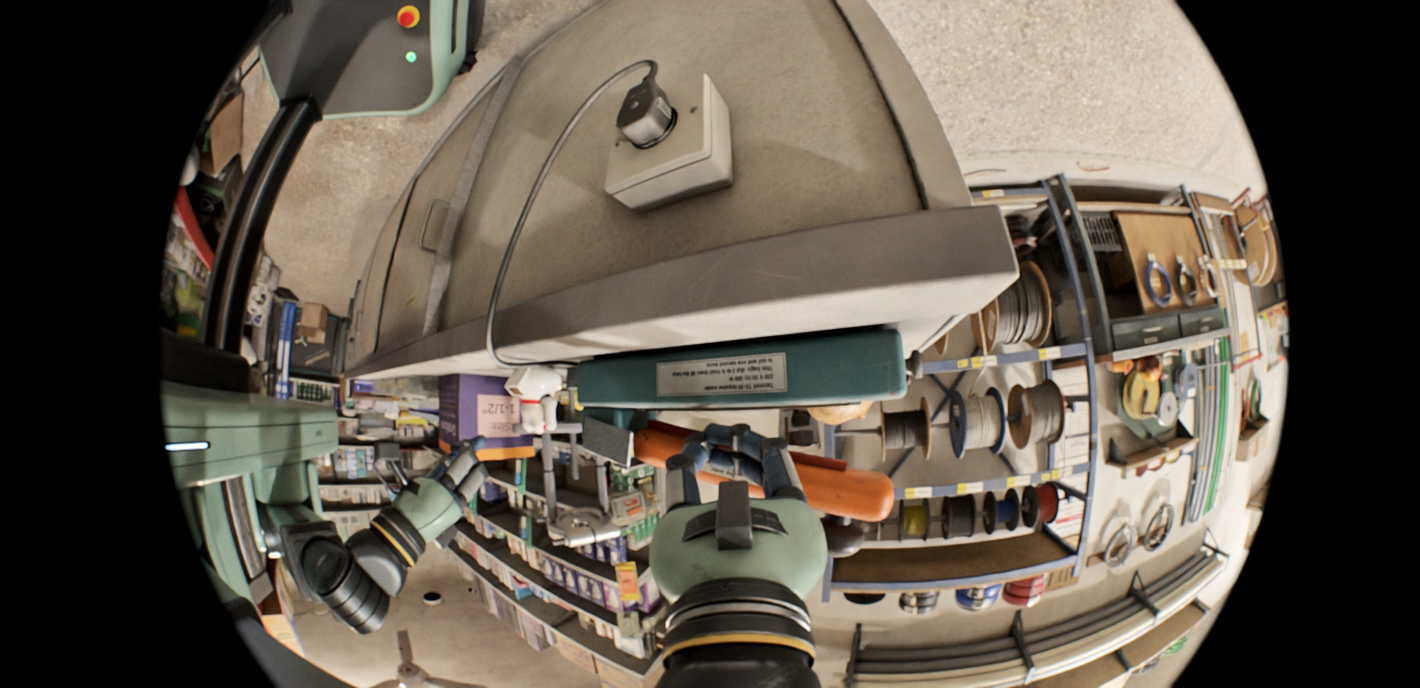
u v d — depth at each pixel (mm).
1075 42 309
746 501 135
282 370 1461
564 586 1891
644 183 217
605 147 301
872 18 188
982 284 130
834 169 196
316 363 2060
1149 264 636
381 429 1537
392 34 219
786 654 81
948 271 132
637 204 243
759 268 173
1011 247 119
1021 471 1221
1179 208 483
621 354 362
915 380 1554
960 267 130
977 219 128
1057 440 943
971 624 1128
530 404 437
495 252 368
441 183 559
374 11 147
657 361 306
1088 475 760
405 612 1880
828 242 159
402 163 796
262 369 1303
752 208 217
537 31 516
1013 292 1059
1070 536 980
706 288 184
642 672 1574
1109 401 1011
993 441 1086
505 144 438
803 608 103
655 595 1850
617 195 228
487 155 471
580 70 378
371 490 2430
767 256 172
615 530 597
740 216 220
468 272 402
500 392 661
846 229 156
